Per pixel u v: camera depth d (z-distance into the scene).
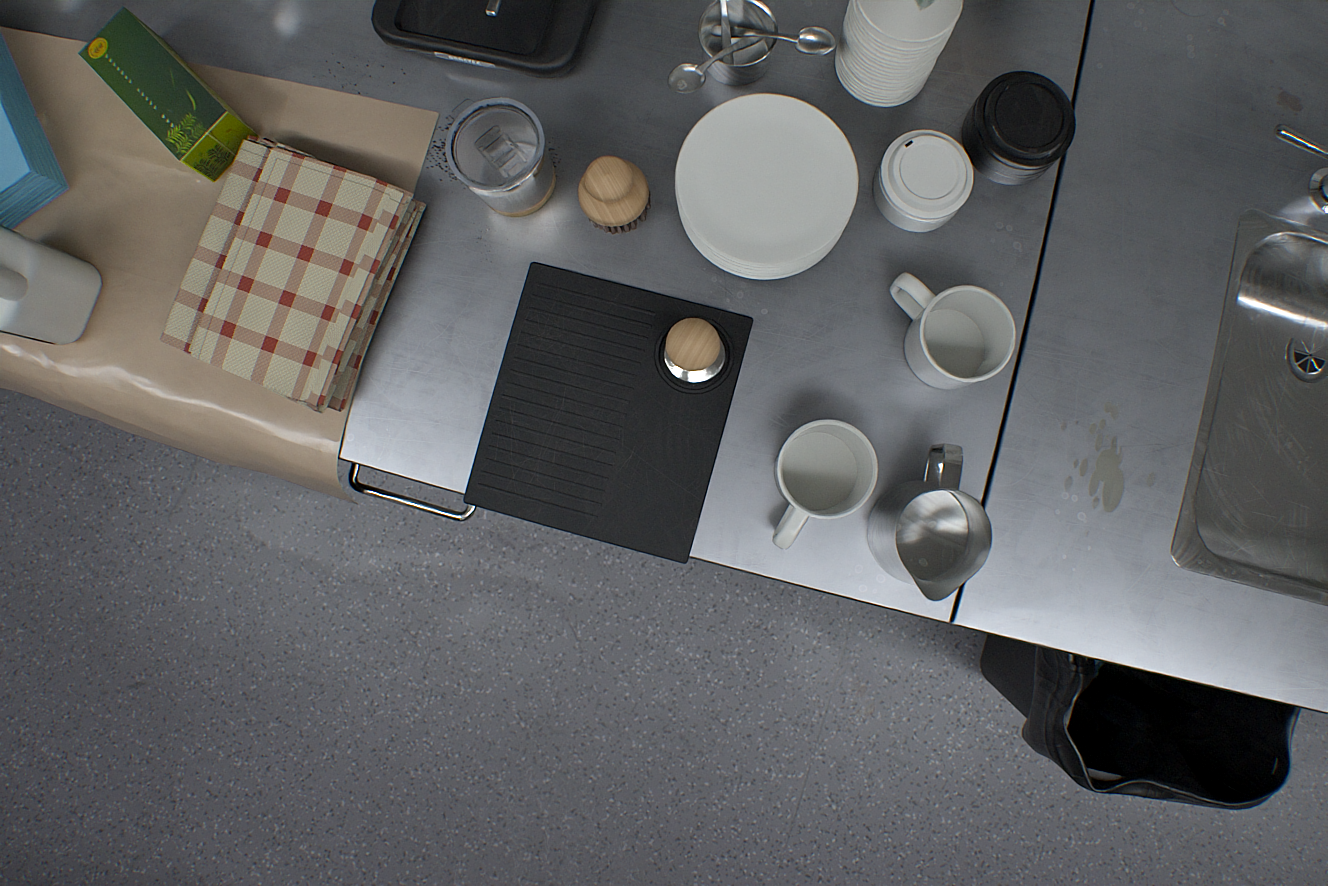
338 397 0.984
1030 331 0.983
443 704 1.864
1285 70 0.995
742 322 0.986
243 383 1.000
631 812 1.840
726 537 0.978
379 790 1.856
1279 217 0.983
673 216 1.001
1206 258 0.983
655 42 1.015
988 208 0.993
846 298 0.991
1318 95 0.992
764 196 0.932
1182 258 0.984
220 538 1.899
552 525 0.978
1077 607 0.963
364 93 1.021
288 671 1.877
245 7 1.033
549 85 1.015
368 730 1.864
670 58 1.013
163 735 1.874
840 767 1.835
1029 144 0.928
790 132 0.934
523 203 0.960
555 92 1.014
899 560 0.882
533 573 1.877
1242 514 1.110
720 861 1.829
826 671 1.849
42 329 0.936
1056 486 0.972
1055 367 0.980
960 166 0.933
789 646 1.854
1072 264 0.987
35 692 1.887
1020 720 1.831
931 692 1.840
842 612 1.856
